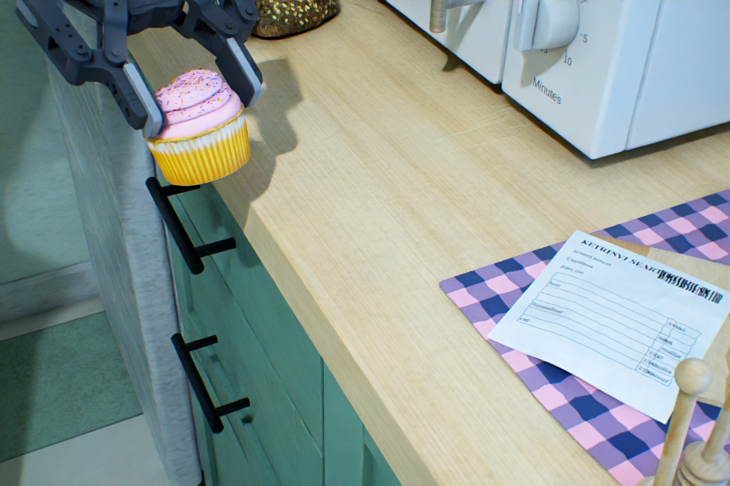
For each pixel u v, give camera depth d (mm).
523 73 603
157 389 1228
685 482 360
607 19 511
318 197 546
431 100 651
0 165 1561
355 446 544
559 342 437
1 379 1624
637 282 476
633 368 424
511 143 604
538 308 462
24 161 1578
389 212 535
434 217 532
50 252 1714
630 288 472
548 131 619
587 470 382
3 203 1606
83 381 1625
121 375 1640
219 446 1123
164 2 497
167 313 1153
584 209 542
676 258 495
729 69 570
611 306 460
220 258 768
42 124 1553
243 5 518
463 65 700
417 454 389
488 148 598
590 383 417
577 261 490
